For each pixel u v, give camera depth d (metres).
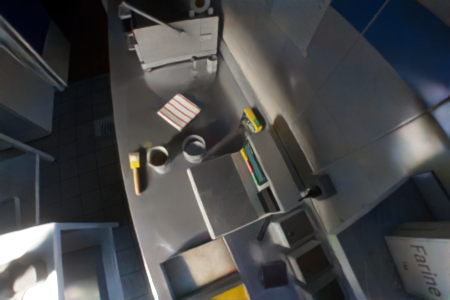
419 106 0.260
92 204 1.395
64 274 0.917
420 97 0.254
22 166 1.196
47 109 1.549
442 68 0.214
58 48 1.783
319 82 0.469
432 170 0.262
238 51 0.874
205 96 0.924
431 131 0.252
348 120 0.419
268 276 0.605
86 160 1.541
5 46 1.159
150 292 1.198
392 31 0.260
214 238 0.609
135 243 1.332
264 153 0.600
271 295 0.595
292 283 0.621
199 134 0.832
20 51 1.265
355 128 0.406
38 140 1.536
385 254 0.231
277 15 0.518
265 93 0.773
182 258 0.586
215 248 0.615
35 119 1.355
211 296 0.532
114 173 1.538
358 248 0.231
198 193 0.639
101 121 1.776
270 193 0.562
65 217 1.310
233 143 0.837
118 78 0.905
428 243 0.179
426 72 0.235
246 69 0.863
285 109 0.673
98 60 2.062
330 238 0.250
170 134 0.813
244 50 0.812
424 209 0.271
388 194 0.277
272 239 0.685
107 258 1.080
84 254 0.987
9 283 0.533
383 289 0.209
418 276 0.193
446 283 0.160
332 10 0.349
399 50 0.261
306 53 0.471
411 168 0.300
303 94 0.549
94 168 1.524
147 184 0.708
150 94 0.888
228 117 0.890
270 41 0.606
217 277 0.574
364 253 0.229
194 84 0.948
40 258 0.627
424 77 0.240
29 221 1.052
